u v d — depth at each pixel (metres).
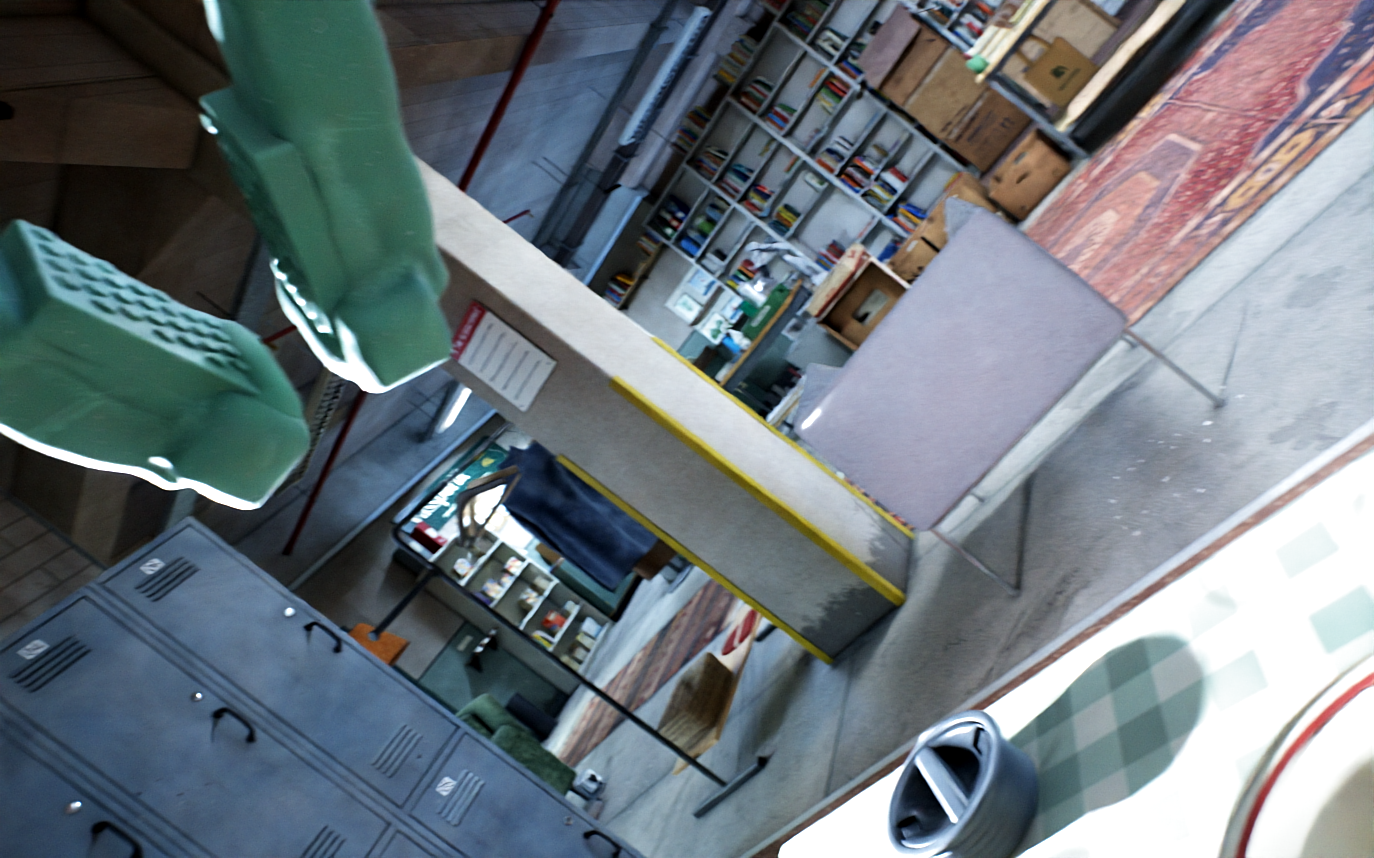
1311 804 0.286
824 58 7.934
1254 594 0.393
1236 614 0.395
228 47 0.105
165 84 2.775
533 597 8.820
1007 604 2.200
